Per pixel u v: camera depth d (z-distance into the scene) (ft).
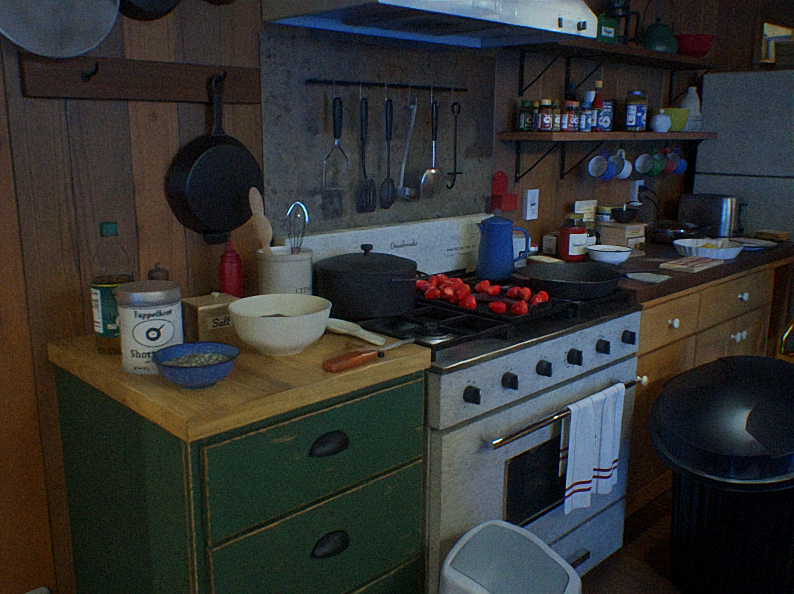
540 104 8.468
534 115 8.920
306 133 6.925
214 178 6.087
